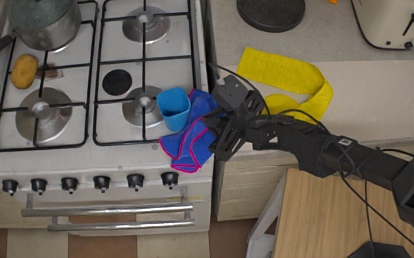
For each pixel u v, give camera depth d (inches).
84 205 42.95
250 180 42.54
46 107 36.63
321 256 30.20
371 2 35.34
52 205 42.48
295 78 36.23
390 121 34.46
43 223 56.44
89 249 63.60
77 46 39.94
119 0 42.67
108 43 40.04
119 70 38.28
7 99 37.25
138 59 38.37
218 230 65.26
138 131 35.74
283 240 30.84
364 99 35.45
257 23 38.11
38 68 38.08
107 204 42.97
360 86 36.06
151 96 36.46
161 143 34.31
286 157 36.93
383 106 35.14
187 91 37.52
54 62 39.10
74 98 37.24
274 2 39.71
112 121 36.17
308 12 40.00
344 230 31.09
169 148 34.13
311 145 23.17
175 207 37.50
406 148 37.92
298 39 38.41
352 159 20.63
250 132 26.84
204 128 32.37
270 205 40.63
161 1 42.51
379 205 31.94
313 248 30.51
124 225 44.17
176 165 34.02
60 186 37.24
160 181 37.57
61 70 38.62
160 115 36.30
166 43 39.96
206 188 39.65
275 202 38.87
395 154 39.20
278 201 38.36
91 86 37.81
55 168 34.16
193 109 34.00
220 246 64.08
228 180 41.51
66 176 35.13
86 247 63.74
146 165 34.51
